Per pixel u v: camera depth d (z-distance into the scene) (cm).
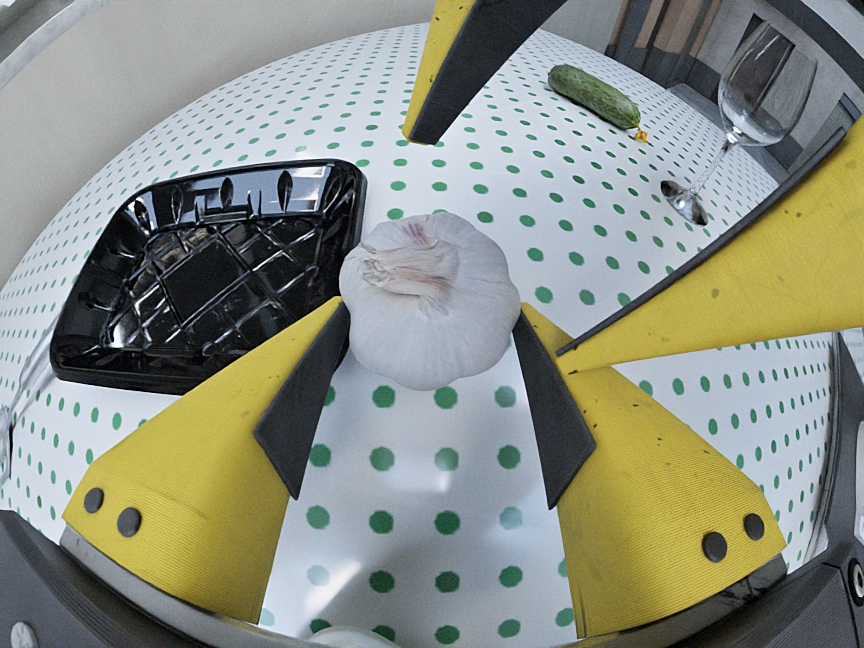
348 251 15.6
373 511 13.6
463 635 11.0
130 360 12.9
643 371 17.1
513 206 21.9
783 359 18.1
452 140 25.2
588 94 28.8
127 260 16.7
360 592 11.8
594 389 5.3
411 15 51.8
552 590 12.0
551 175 24.0
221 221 19.7
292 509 13.3
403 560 12.7
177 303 16.1
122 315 15.1
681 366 17.3
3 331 14.9
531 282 19.2
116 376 10.7
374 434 15.1
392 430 15.3
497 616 11.5
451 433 15.3
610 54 123.5
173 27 22.1
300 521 13.1
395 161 23.5
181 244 18.5
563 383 5.7
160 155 25.7
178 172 23.8
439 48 5.0
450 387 16.3
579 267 19.9
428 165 23.4
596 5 81.0
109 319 14.8
